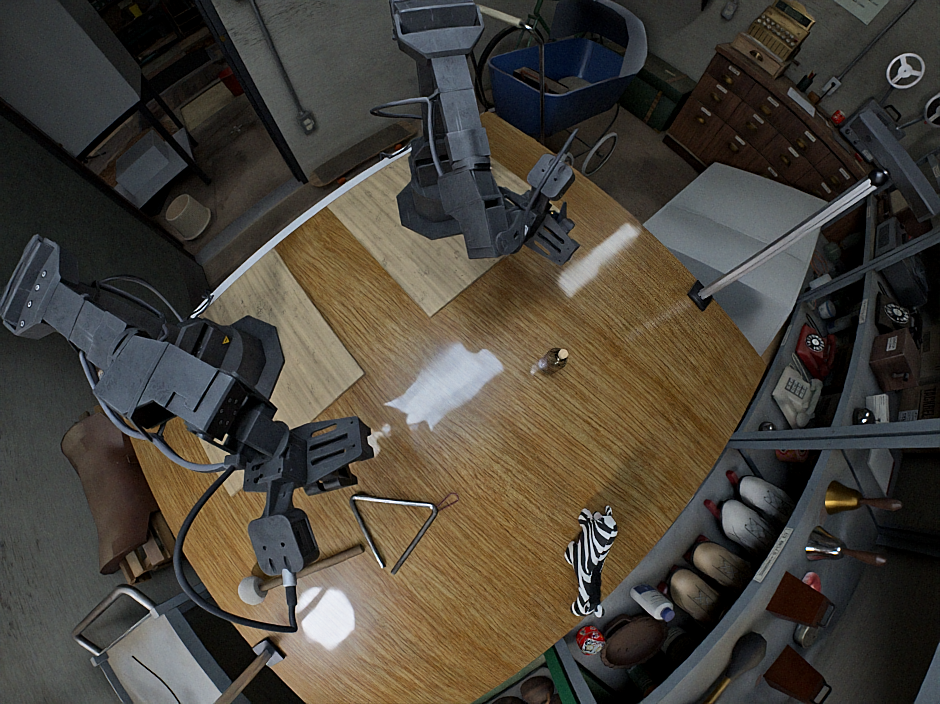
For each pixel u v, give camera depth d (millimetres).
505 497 519
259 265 622
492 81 1069
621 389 574
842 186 948
